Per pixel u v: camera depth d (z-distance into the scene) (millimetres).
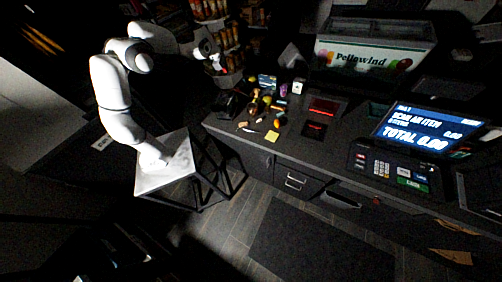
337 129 950
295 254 1325
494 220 608
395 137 721
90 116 1257
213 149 2077
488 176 618
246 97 1227
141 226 1596
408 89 2351
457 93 593
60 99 1094
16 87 923
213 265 1343
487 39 2153
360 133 915
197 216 1595
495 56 2165
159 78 3353
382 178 718
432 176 700
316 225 1434
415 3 2534
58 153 1093
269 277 1258
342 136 916
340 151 860
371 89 2137
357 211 1367
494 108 1972
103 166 1378
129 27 559
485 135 752
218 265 1340
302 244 1361
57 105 1091
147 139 771
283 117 1057
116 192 1553
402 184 693
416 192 669
